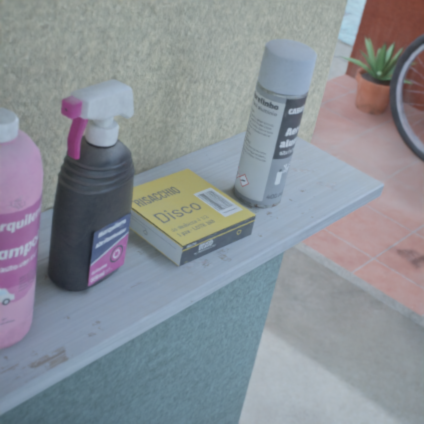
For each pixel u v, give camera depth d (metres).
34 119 0.986
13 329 0.852
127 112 0.894
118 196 0.917
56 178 1.063
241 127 1.331
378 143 4.101
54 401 1.298
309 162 1.291
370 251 3.329
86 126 0.885
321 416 2.559
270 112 1.088
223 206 1.094
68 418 1.353
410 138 4.028
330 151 3.951
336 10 1.377
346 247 3.323
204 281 1.011
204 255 1.053
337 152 3.955
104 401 1.413
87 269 0.940
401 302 3.092
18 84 0.941
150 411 1.557
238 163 1.253
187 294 0.987
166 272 1.012
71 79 1.000
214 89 1.227
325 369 2.732
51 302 0.935
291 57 1.053
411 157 4.039
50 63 0.962
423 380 2.768
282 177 1.149
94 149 0.884
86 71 1.012
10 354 0.860
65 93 1.003
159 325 1.429
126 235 0.970
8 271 0.807
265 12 1.230
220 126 1.285
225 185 1.196
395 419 2.601
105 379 1.381
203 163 1.236
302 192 1.216
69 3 0.941
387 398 2.671
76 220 0.899
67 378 1.295
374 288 3.134
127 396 1.464
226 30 1.181
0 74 0.915
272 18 1.251
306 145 1.335
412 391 2.716
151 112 1.143
